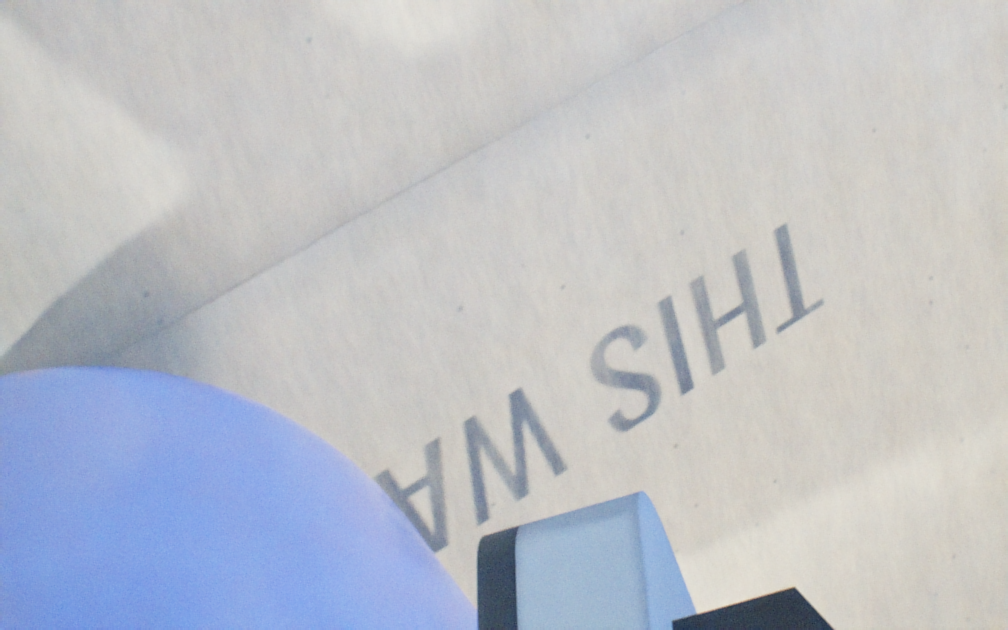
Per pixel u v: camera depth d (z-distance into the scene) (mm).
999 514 304
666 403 260
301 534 142
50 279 207
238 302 221
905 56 263
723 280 258
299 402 229
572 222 242
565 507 257
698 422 264
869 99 262
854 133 262
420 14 221
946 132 271
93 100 204
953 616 306
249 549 133
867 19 257
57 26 199
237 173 215
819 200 263
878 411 282
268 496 149
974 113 273
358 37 218
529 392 247
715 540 273
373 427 236
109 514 135
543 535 84
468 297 237
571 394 251
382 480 239
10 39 197
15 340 207
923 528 295
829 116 259
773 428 272
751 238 259
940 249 278
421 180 229
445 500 246
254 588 125
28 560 125
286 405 228
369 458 237
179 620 116
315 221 223
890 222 271
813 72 255
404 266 231
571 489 256
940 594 302
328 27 216
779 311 266
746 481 273
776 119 254
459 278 236
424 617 136
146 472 146
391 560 149
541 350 246
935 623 304
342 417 233
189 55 208
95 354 213
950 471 294
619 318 251
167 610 117
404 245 230
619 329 252
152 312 216
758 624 82
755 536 277
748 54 248
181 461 151
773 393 270
